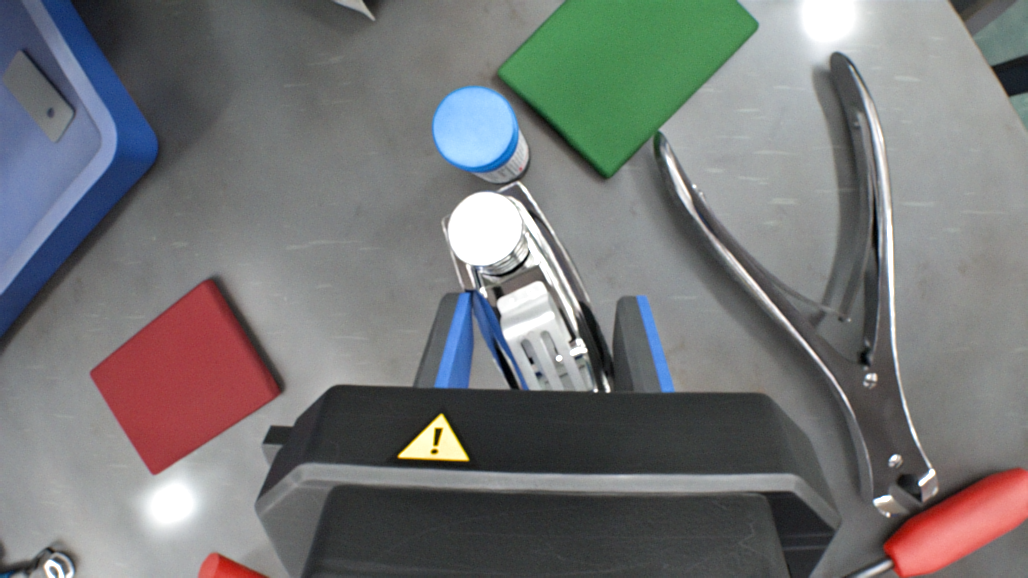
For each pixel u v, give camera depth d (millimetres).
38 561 331
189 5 273
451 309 173
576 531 97
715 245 247
